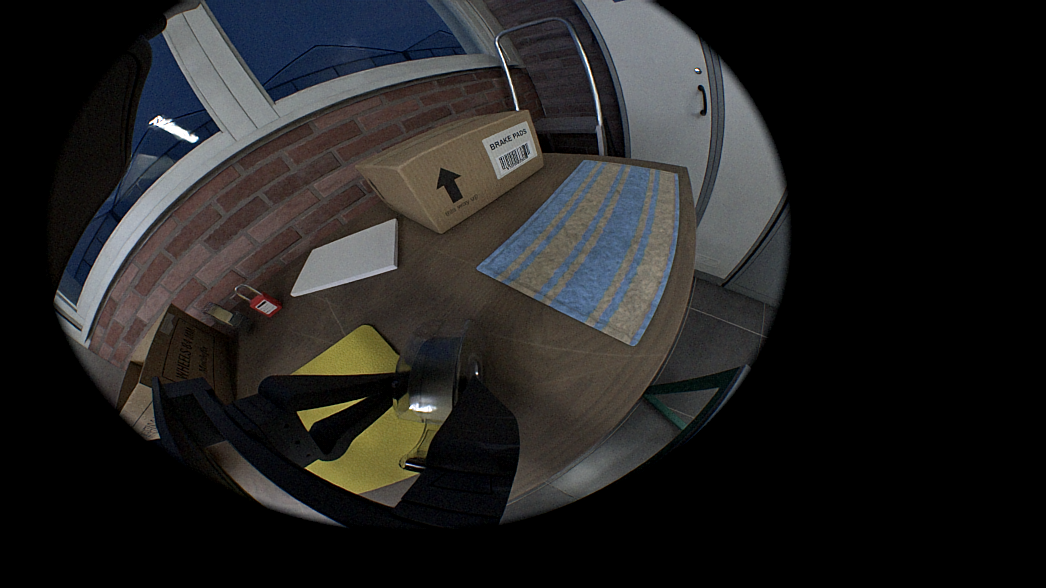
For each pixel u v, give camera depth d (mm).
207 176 346
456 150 268
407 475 61
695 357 243
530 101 854
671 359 319
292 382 54
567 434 61
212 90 273
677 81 164
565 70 631
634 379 70
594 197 238
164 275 327
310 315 280
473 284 220
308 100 430
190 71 202
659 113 295
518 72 740
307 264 403
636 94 310
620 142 744
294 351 226
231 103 323
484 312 186
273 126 369
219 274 426
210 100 285
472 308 196
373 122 525
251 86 329
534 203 289
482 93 682
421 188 269
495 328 167
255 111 369
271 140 408
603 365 95
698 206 356
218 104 304
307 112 396
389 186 323
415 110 575
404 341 192
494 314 180
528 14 425
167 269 331
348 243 402
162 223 304
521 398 104
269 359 225
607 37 207
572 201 253
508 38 627
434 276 254
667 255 125
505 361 137
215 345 253
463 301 207
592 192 248
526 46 631
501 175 322
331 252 401
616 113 637
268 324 298
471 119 372
